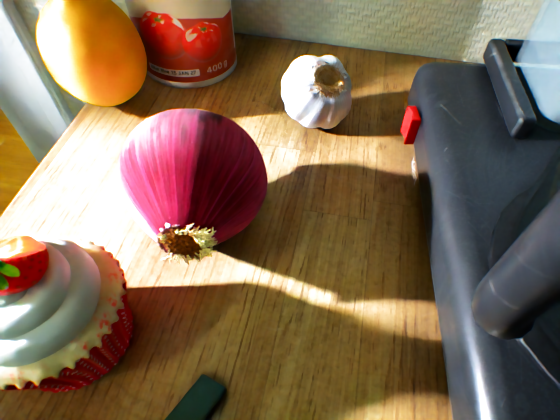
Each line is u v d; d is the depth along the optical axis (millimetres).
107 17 240
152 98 301
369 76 327
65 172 256
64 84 259
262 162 199
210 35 284
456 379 164
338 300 211
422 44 343
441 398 185
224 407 179
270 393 183
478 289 112
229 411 178
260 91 311
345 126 291
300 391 184
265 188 204
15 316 140
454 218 192
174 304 207
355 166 268
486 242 181
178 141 172
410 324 205
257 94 308
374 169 267
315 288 215
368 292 214
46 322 146
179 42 279
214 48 293
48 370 148
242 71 325
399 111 302
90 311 156
